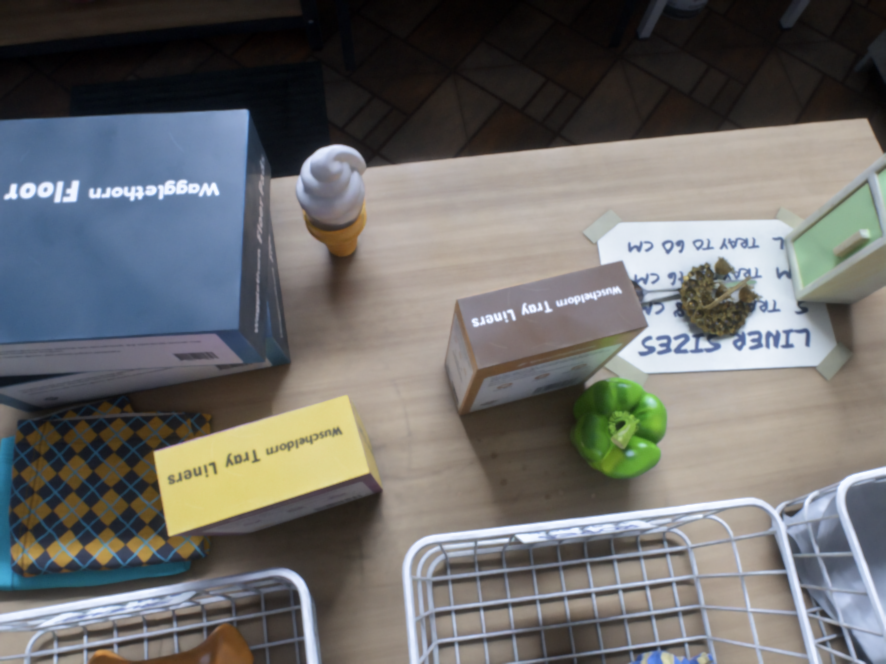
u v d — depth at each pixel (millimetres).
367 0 1730
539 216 625
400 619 494
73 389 502
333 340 570
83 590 488
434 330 578
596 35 1729
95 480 494
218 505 357
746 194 648
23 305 400
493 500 529
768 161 664
